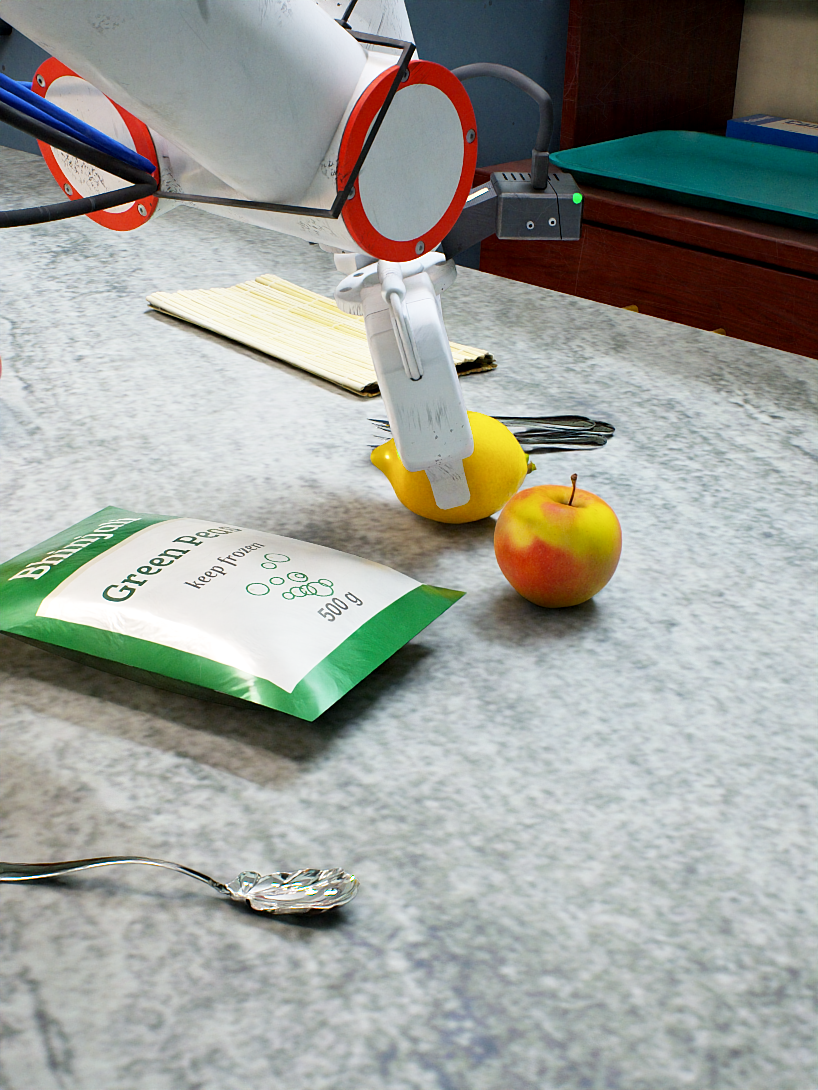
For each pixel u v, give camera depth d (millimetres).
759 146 1915
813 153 1879
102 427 1116
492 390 1208
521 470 982
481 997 621
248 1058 587
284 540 868
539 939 652
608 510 892
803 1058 598
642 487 1058
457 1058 591
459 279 1456
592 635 878
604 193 1773
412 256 755
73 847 695
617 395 1208
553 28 1933
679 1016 615
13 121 729
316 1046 594
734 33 2069
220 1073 580
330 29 707
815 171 1871
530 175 936
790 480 1077
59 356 1239
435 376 863
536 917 664
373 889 677
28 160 1799
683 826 725
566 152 1839
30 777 740
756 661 859
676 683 836
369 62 725
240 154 703
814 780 761
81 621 799
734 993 628
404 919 660
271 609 794
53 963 629
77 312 1335
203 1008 610
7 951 634
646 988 629
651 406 1190
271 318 1312
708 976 636
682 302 1728
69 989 616
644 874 692
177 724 784
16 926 648
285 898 668
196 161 725
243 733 779
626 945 651
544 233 915
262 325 1293
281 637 779
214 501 1014
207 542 847
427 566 945
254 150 701
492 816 726
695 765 769
